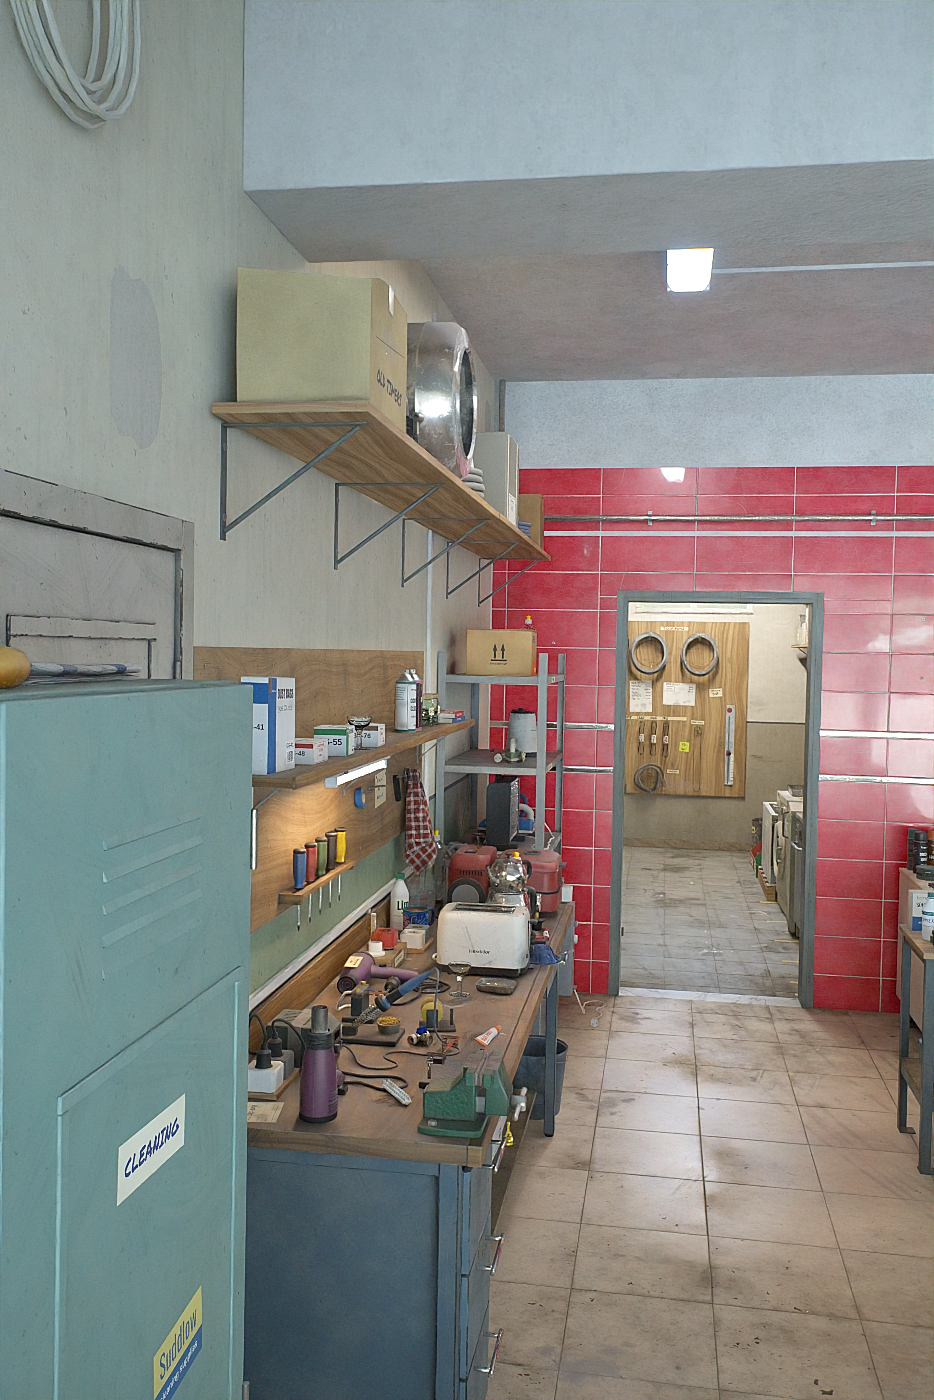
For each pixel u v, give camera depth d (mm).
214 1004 1304
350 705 3594
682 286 4490
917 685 6202
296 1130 2398
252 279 2497
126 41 1956
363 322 2469
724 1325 3325
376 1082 2670
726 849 11401
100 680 1276
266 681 2444
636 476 6396
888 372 6130
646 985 6704
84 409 1979
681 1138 4594
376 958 3547
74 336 1941
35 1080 934
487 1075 2377
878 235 2880
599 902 6500
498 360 6014
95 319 2010
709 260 4253
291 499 3065
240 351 2503
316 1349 2474
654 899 9068
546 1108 4574
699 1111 4870
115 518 1998
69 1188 993
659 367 6100
